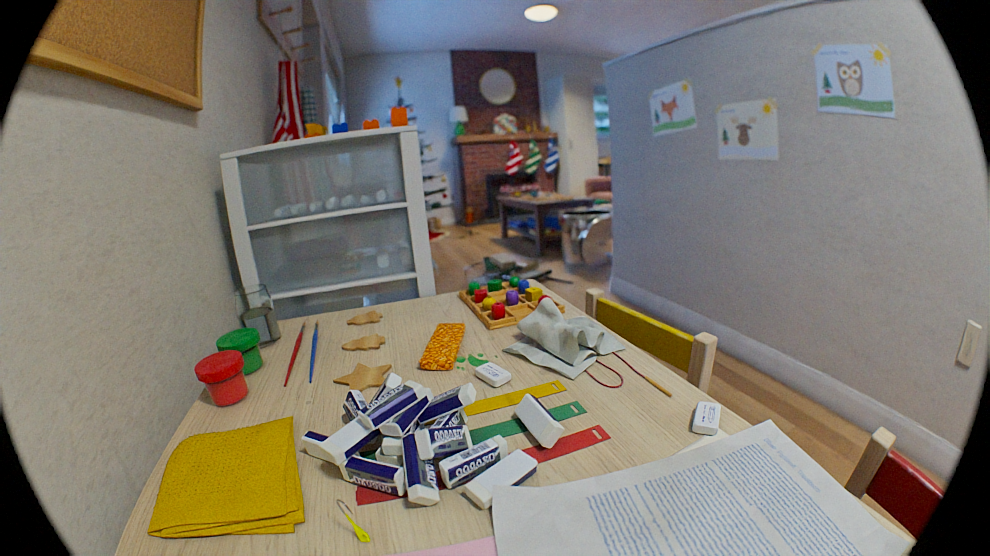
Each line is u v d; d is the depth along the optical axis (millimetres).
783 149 957
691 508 212
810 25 699
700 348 467
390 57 4535
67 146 198
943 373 434
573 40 4568
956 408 350
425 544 213
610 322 662
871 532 117
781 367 1065
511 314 583
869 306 722
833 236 833
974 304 332
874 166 647
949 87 293
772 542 159
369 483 261
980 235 300
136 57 293
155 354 357
